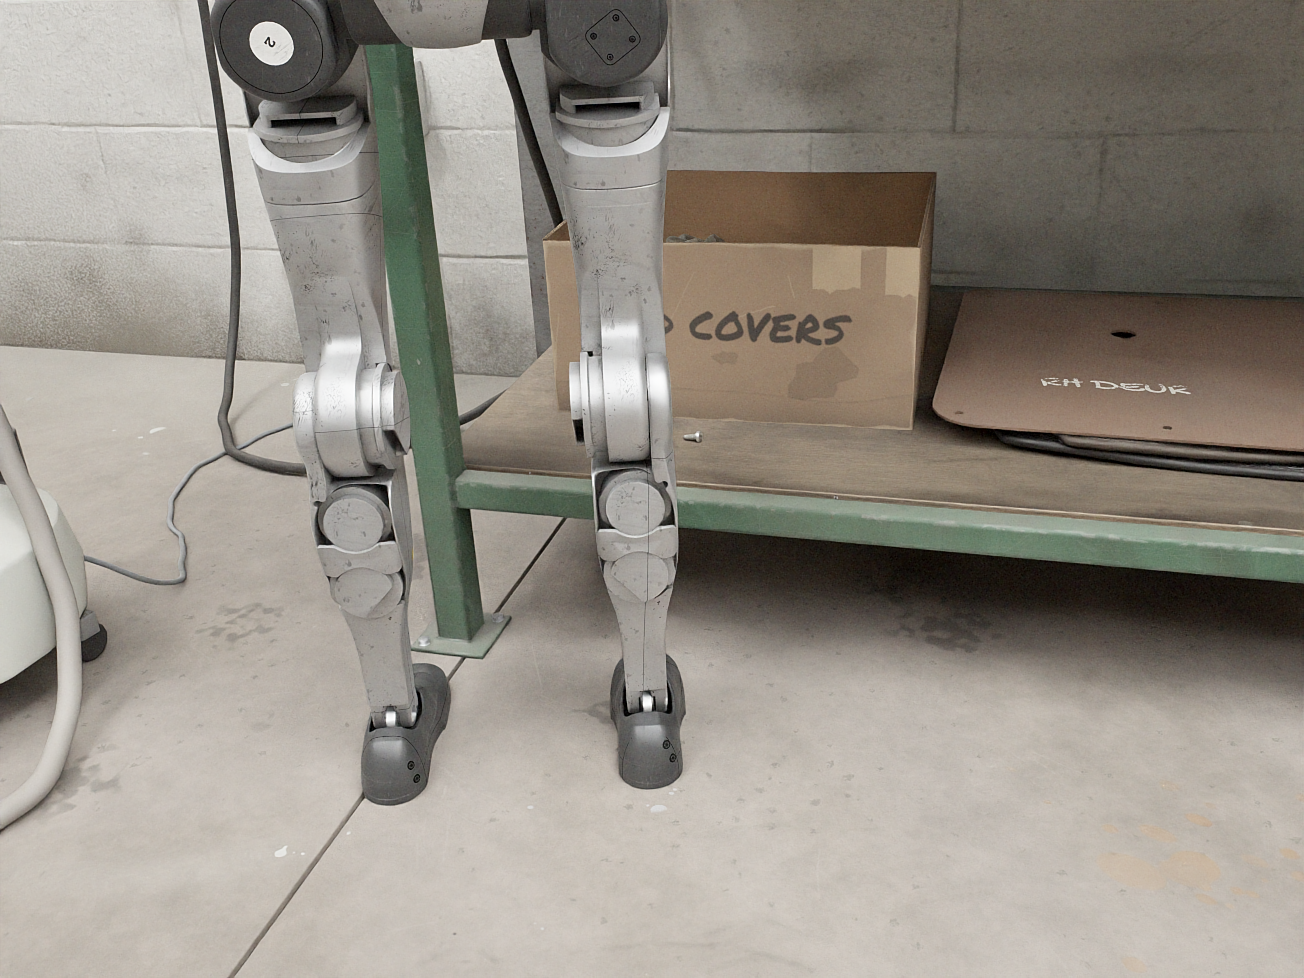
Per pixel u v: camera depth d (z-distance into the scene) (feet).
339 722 4.208
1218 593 4.678
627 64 3.026
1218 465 4.064
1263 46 5.364
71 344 7.717
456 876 3.539
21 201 7.372
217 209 7.048
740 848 3.586
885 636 4.518
